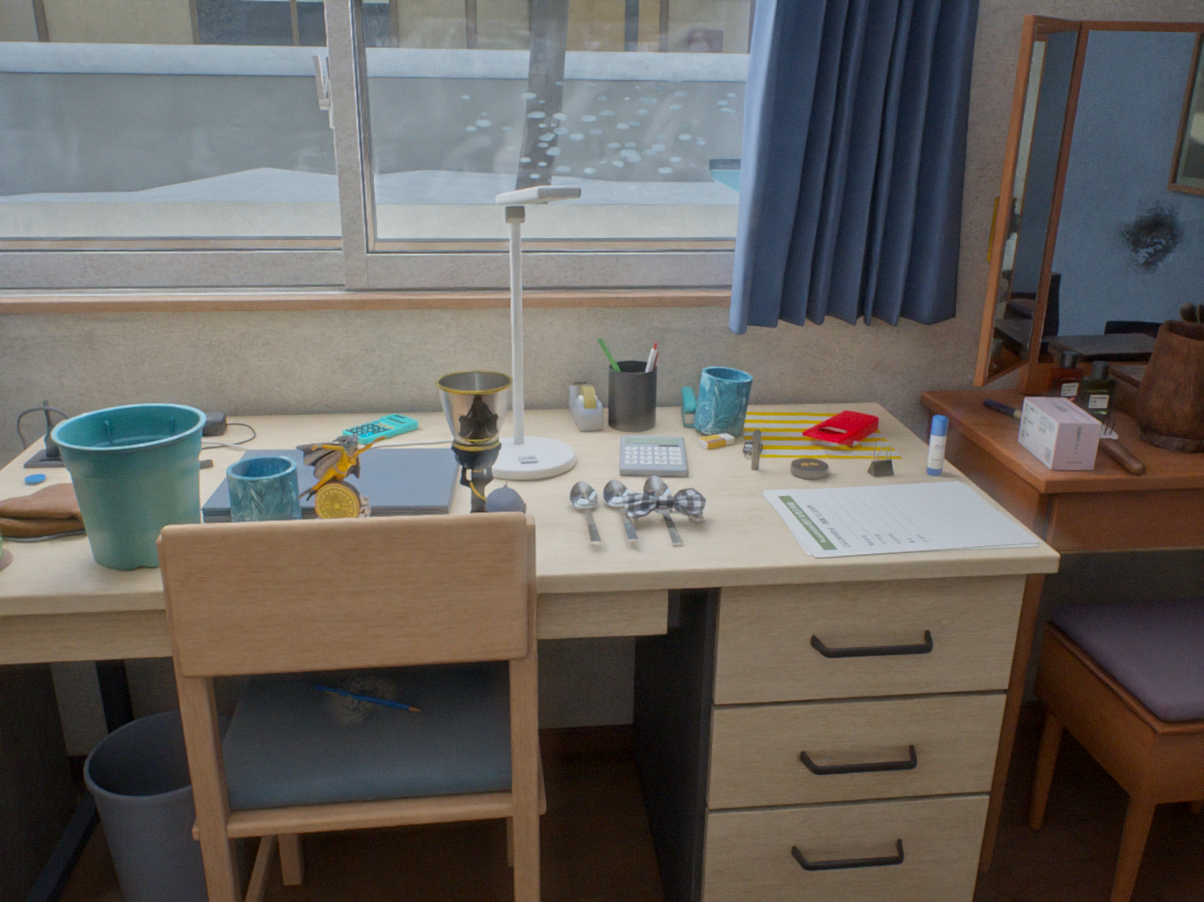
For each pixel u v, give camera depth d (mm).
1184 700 1470
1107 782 1983
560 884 1715
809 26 1537
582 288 1772
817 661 1314
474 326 1744
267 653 1124
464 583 1126
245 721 1366
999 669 1349
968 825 1433
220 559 1081
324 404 1761
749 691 1318
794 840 1408
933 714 1362
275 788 1242
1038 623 2075
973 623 1321
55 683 1881
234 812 1242
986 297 1623
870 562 1240
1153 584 2074
